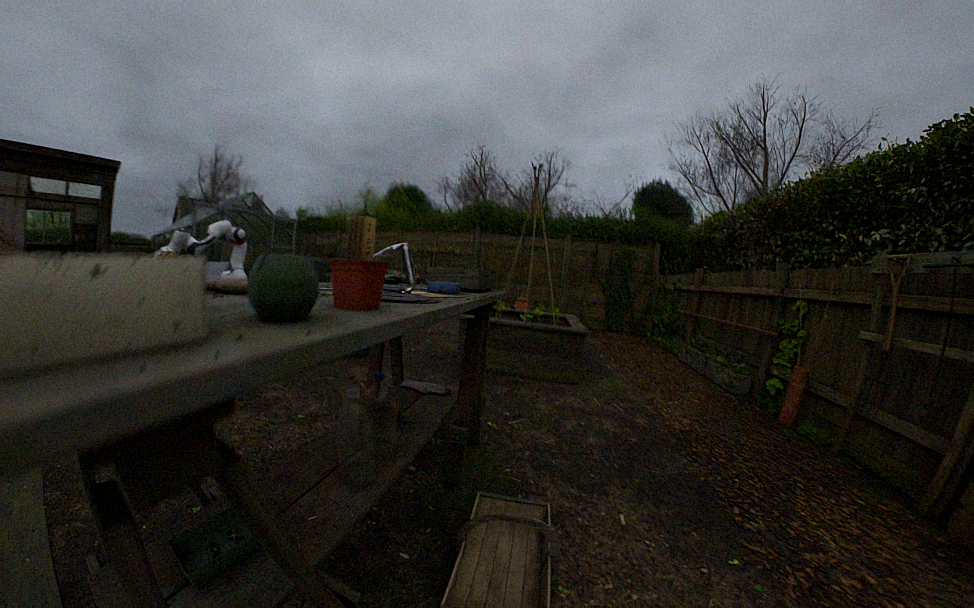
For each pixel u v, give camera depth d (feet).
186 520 1.056
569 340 7.165
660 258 17.771
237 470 0.526
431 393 3.935
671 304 12.363
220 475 0.521
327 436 2.521
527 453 4.049
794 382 3.807
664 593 1.415
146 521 1.388
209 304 0.934
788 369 4.387
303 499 1.625
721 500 2.403
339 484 1.882
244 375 0.446
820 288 3.578
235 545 0.964
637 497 2.824
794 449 2.928
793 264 6.959
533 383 7.213
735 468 2.970
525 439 4.467
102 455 0.201
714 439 3.914
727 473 2.908
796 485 2.129
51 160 3.571
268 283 0.703
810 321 3.872
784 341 4.661
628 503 2.741
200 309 0.471
